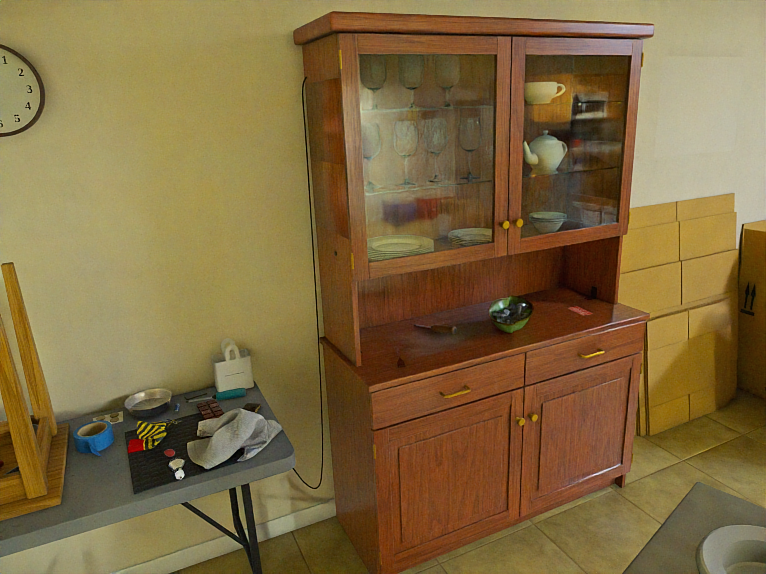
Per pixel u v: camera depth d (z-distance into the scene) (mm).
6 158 1614
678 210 2889
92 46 1637
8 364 1324
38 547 1925
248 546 1908
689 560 864
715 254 3016
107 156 1724
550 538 2252
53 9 1575
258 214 1971
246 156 1904
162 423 1764
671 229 2872
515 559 2154
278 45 1860
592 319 2228
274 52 1860
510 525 2319
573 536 2256
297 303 2118
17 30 1551
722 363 3094
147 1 1669
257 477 1557
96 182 1729
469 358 1929
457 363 1897
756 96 2957
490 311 2194
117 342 1872
